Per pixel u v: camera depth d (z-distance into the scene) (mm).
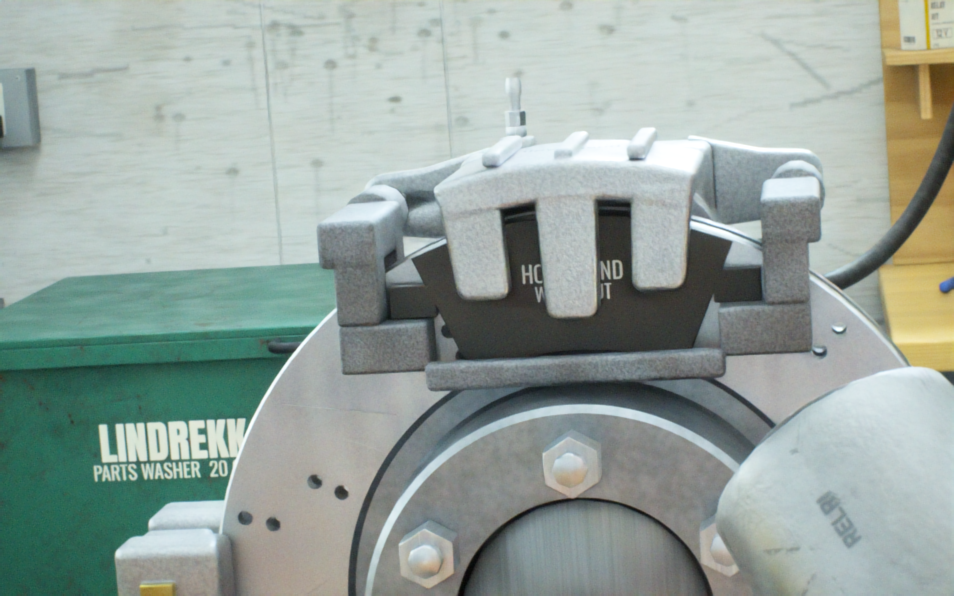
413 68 3546
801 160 1217
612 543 1096
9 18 3606
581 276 1106
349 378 1147
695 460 1080
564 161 1102
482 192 1107
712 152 1222
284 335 2939
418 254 1129
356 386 1147
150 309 3153
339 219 1123
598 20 3506
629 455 1084
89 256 3639
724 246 1110
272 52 3567
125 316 3106
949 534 667
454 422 1147
